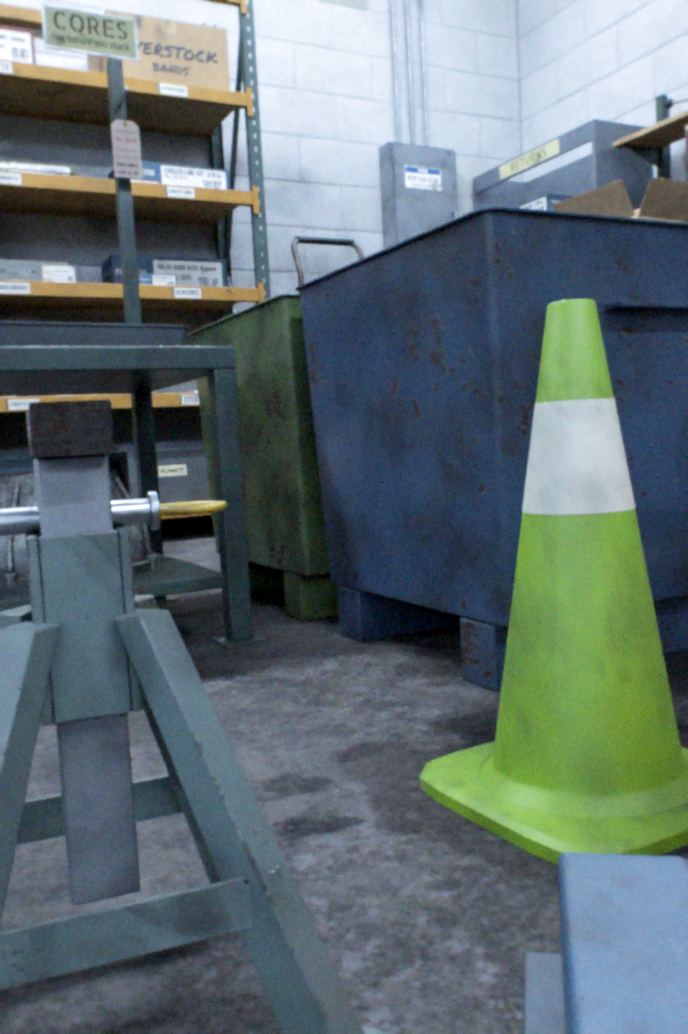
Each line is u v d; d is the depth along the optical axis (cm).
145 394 202.1
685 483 128.8
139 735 109.6
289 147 403.1
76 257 362.7
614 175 377.4
